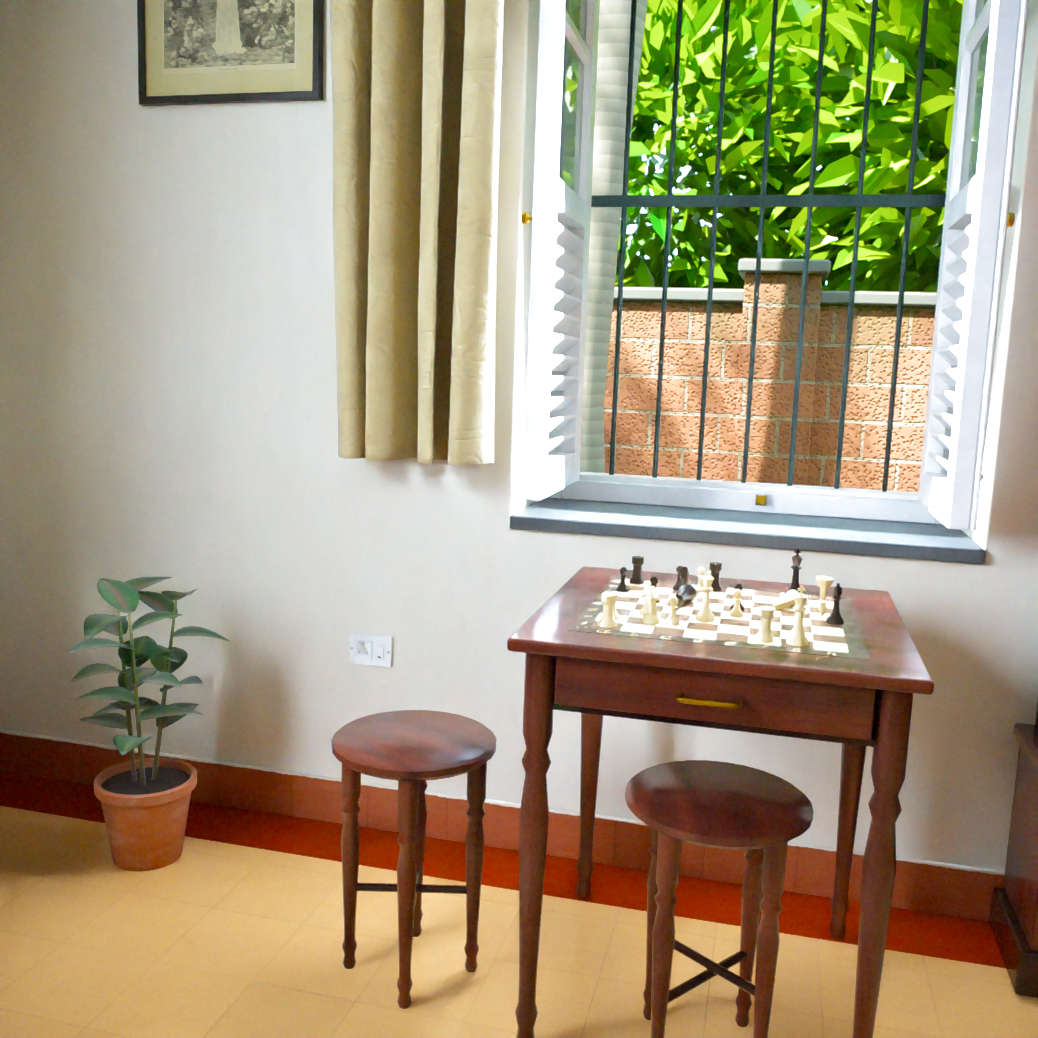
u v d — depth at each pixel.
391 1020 1.764
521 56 2.163
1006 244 2.064
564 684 1.574
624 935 2.057
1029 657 2.076
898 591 2.121
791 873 2.246
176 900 2.127
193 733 2.590
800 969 1.959
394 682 2.432
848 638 1.629
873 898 1.501
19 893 2.129
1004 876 2.117
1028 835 1.960
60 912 2.064
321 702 2.488
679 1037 1.746
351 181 2.140
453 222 2.193
